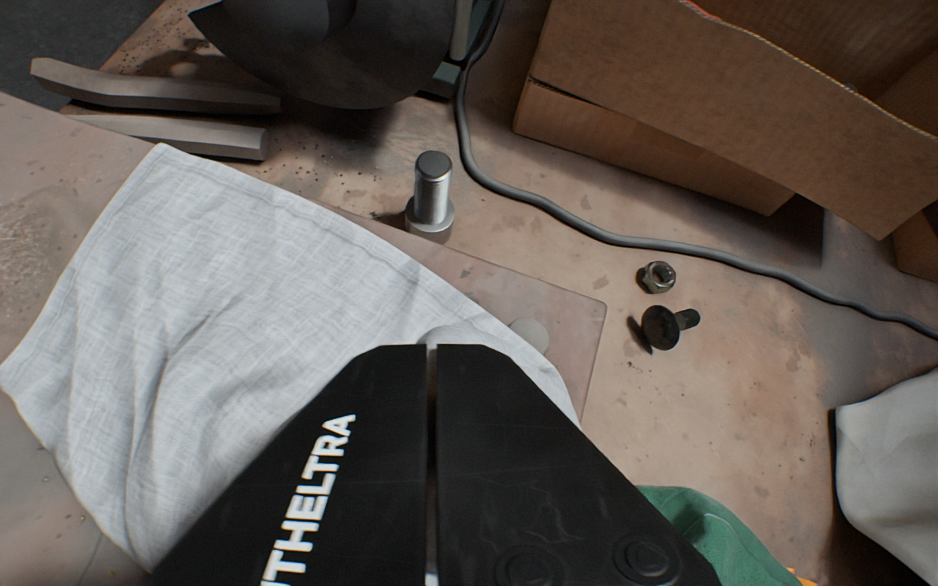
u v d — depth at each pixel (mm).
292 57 293
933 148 252
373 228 262
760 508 289
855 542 284
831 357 337
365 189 342
